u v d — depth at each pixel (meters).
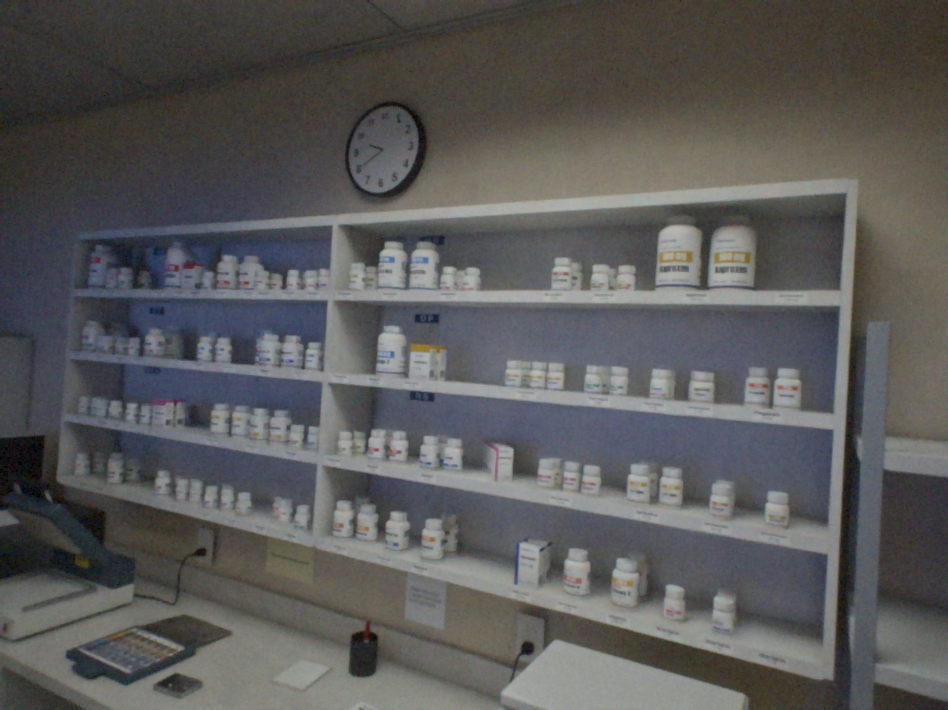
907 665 1.046
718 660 1.541
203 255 2.484
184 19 2.033
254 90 2.390
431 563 1.704
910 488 1.375
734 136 1.574
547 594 1.533
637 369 1.660
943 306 1.361
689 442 1.590
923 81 1.396
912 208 1.395
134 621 2.140
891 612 1.284
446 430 1.927
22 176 3.134
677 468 1.468
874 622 1.045
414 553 1.785
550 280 1.786
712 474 1.562
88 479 2.471
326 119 2.214
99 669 1.781
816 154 1.487
